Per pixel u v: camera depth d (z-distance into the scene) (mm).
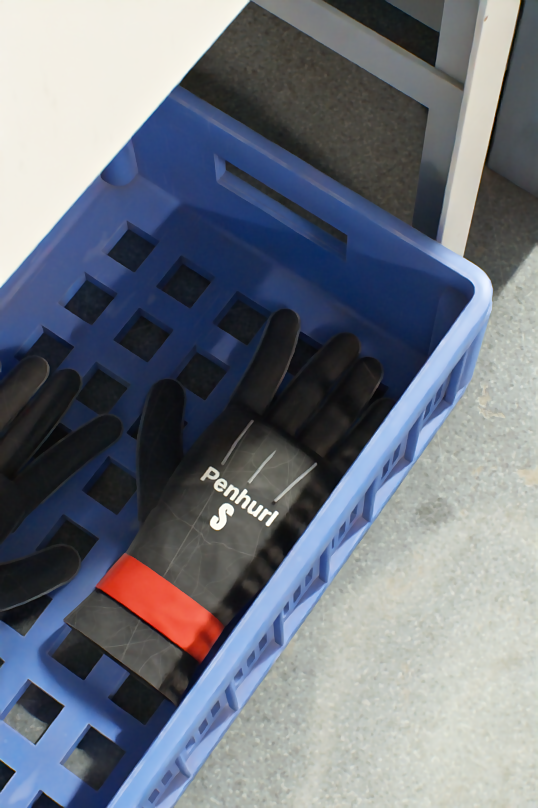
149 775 667
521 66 813
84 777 795
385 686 809
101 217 902
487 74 661
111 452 848
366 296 847
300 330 873
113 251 907
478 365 876
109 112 300
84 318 891
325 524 707
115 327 876
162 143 848
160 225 899
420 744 798
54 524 833
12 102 260
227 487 809
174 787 768
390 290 820
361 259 811
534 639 817
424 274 778
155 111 819
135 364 867
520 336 882
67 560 813
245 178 924
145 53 298
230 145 795
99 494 851
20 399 848
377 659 815
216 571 793
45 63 262
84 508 836
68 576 813
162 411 841
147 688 811
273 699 808
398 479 826
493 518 842
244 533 800
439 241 788
